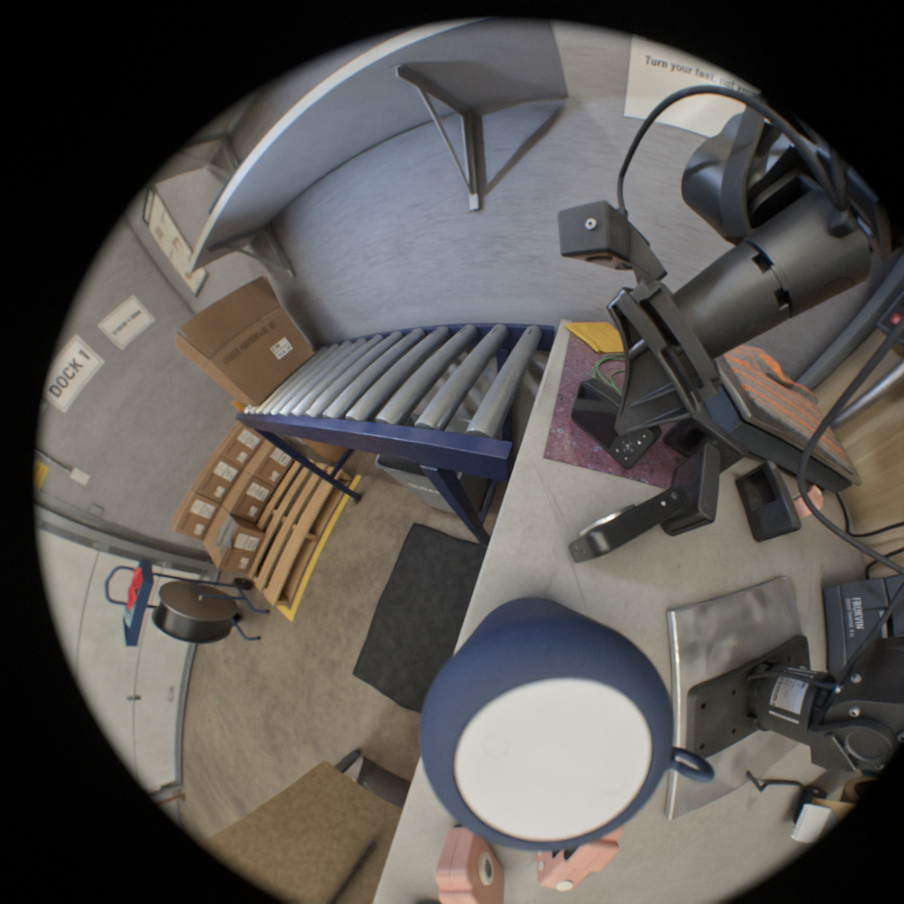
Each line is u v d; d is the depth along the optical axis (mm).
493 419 280
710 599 140
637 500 195
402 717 627
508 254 334
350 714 603
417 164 156
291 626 793
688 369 104
